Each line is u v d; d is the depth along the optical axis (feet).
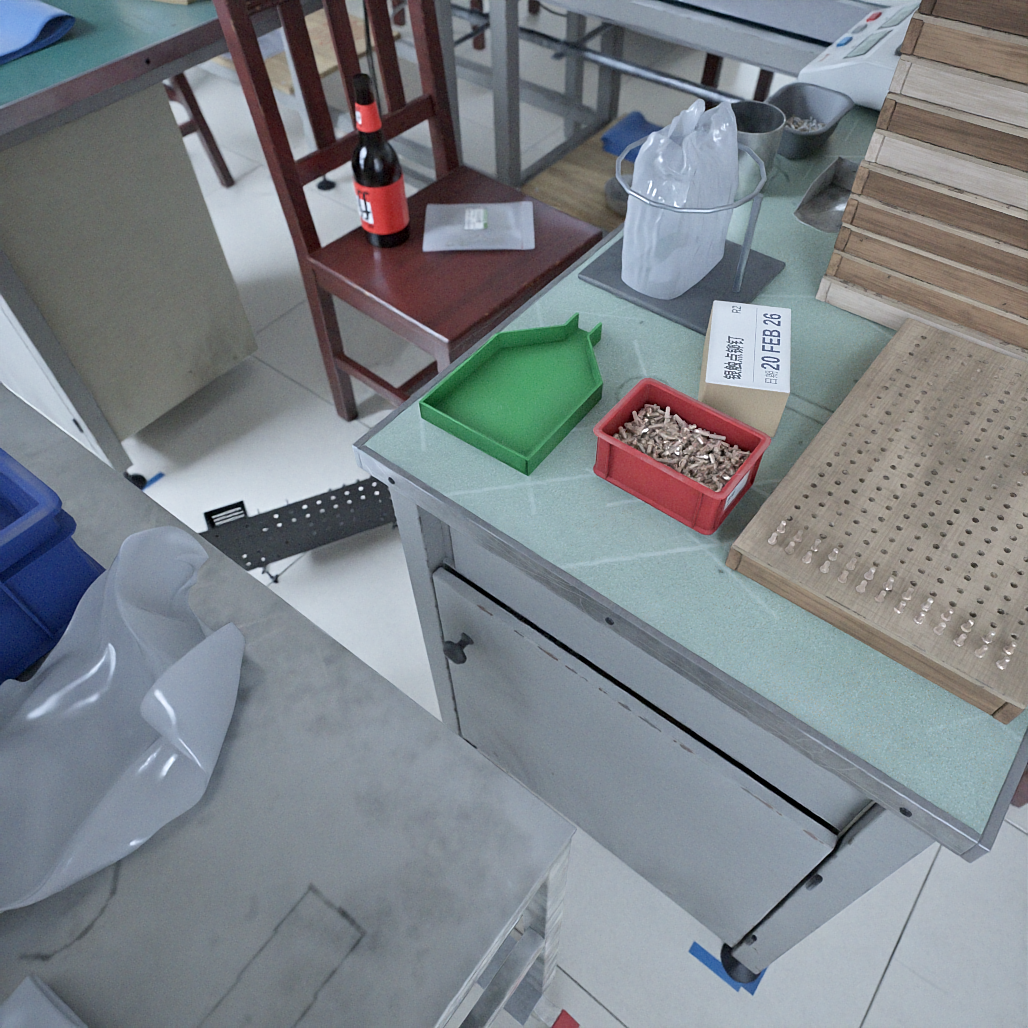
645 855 3.523
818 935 3.885
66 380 4.810
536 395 2.630
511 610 3.437
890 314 2.780
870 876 2.325
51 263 4.548
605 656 2.648
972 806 1.823
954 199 2.428
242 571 2.273
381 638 4.889
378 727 1.985
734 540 2.275
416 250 4.807
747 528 2.174
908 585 2.058
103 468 2.515
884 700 1.977
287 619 2.176
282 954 1.689
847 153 3.518
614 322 2.861
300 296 6.925
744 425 2.276
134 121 4.532
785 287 2.966
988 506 2.208
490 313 4.459
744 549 2.132
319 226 7.557
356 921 1.724
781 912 2.939
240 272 7.139
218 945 1.702
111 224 4.709
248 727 1.991
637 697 3.153
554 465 2.455
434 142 5.261
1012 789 1.842
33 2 4.277
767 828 2.555
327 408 6.097
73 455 2.550
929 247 2.556
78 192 4.478
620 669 2.640
